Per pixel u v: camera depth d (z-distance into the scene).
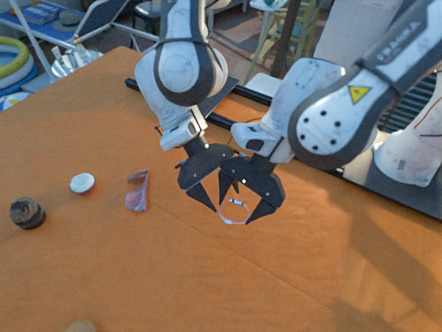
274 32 2.089
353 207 0.699
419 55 0.238
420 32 0.236
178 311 0.521
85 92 0.976
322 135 0.283
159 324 0.505
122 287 0.545
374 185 0.705
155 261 0.583
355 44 1.270
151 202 0.681
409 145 0.657
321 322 0.519
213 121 0.883
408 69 0.243
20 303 0.518
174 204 0.680
